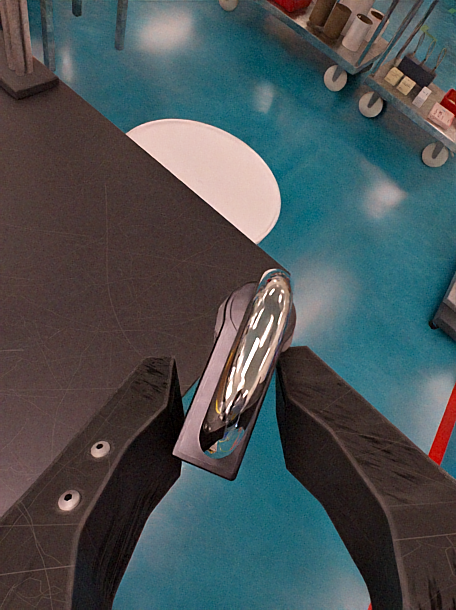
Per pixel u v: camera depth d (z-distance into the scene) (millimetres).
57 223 379
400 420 1278
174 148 690
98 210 401
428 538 60
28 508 69
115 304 358
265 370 57
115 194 418
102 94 1577
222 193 673
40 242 364
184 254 409
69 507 68
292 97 2010
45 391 305
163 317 367
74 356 325
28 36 415
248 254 436
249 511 1004
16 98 437
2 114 422
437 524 61
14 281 339
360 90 2282
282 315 60
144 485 89
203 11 2159
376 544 69
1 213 366
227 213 654
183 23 2032
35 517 67
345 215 1687
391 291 1552
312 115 1986
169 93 1713
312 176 1745
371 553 72
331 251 1553
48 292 344
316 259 1506
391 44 1830
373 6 3049
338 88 2128
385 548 64
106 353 334
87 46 1696
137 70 1722
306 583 963
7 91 438
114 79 1645
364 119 2133
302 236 1542
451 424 1334
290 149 1789
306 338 1317
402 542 59
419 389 1363
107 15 1857
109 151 445
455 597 52
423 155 2083
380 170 1940
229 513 987
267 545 978
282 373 98
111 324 348
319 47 2006
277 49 2208
